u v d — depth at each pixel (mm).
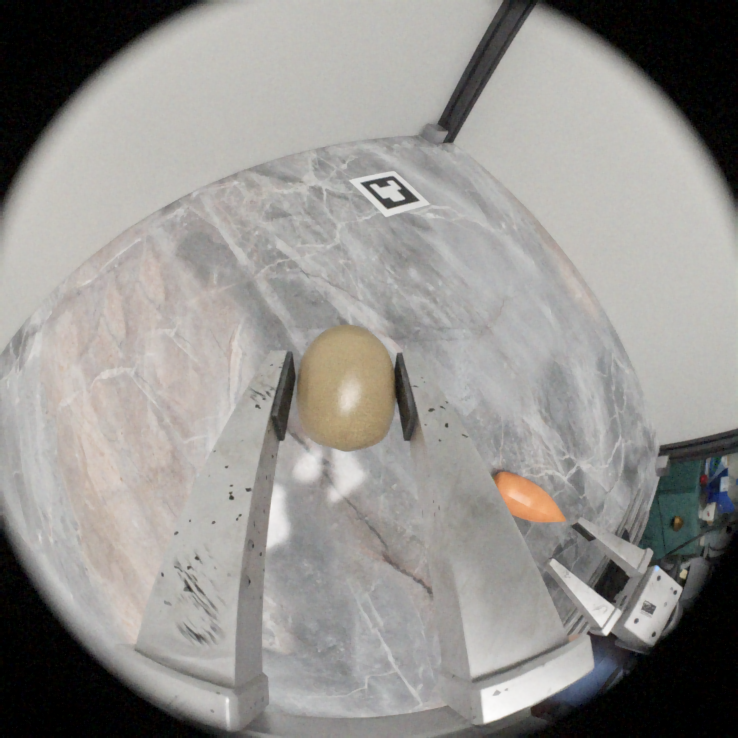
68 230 162
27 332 165
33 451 137
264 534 61
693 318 249
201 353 238
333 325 279
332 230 315
